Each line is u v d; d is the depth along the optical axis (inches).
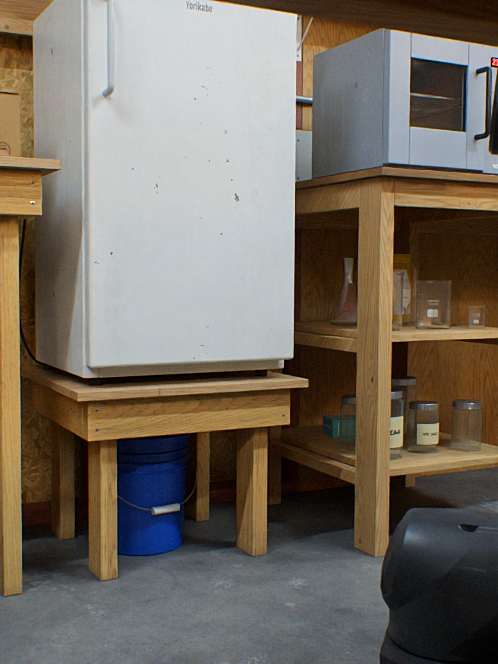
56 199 78.25
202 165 73.87
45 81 80.66
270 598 70.62
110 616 66.72
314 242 103.95
